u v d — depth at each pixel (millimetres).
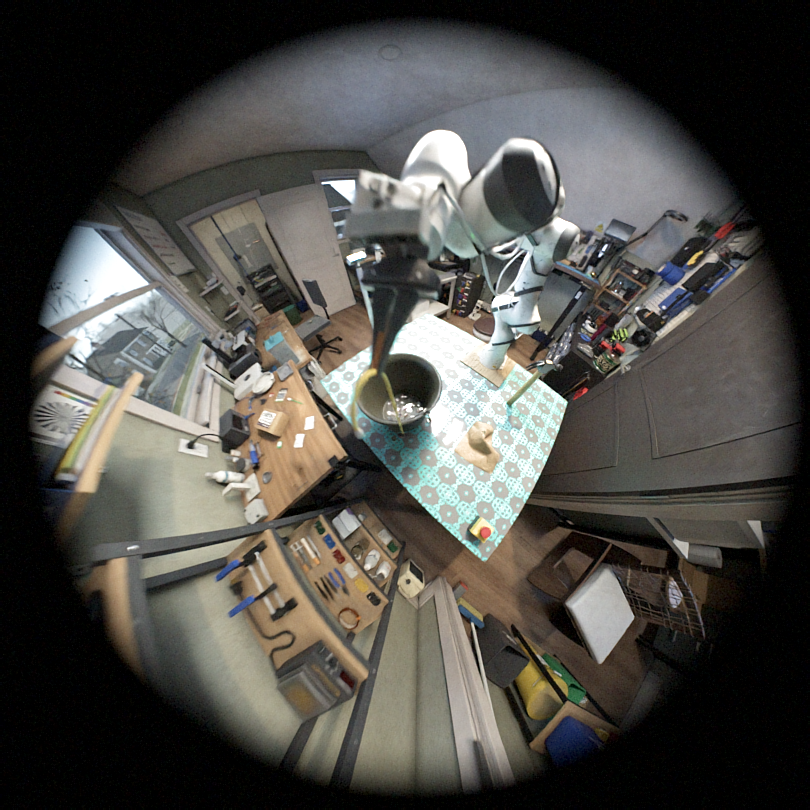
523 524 995
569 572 731
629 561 363
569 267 976
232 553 224
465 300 2084
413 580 708
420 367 588
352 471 862
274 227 1054
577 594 424
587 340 994
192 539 114
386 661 263
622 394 504
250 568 205
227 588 170
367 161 1019
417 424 629
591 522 647
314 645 138
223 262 1335
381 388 664
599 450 500
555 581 600
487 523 446
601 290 959
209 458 378
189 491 243
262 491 434
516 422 684
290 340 1029
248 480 437
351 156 883
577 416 820
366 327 2264
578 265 1073
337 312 2605
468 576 837
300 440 534
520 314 505
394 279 152
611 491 338
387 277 153
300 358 906
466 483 565
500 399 747
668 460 197
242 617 144
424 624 506
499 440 645
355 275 2403
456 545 962
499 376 807
